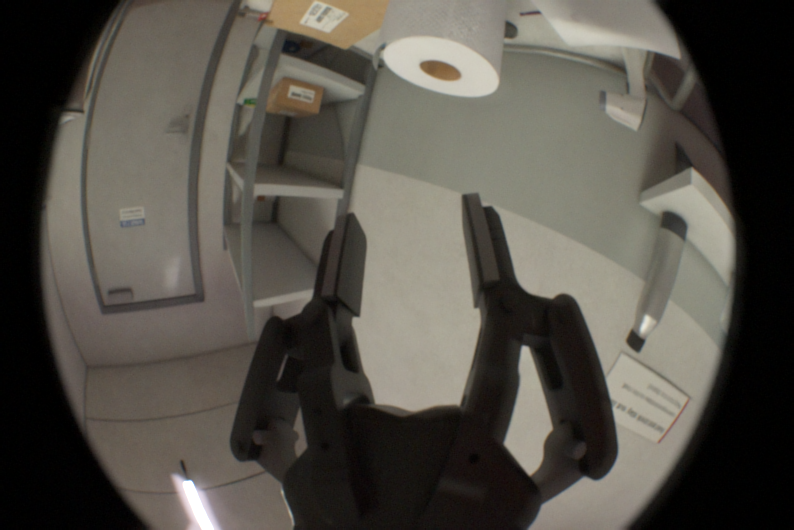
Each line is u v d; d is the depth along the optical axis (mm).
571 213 361
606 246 305
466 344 562
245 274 643
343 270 82
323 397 52
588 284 338
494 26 133
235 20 723
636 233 246
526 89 387
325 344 65
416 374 693
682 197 80
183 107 763
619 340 270
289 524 537
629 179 246
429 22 132
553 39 224
